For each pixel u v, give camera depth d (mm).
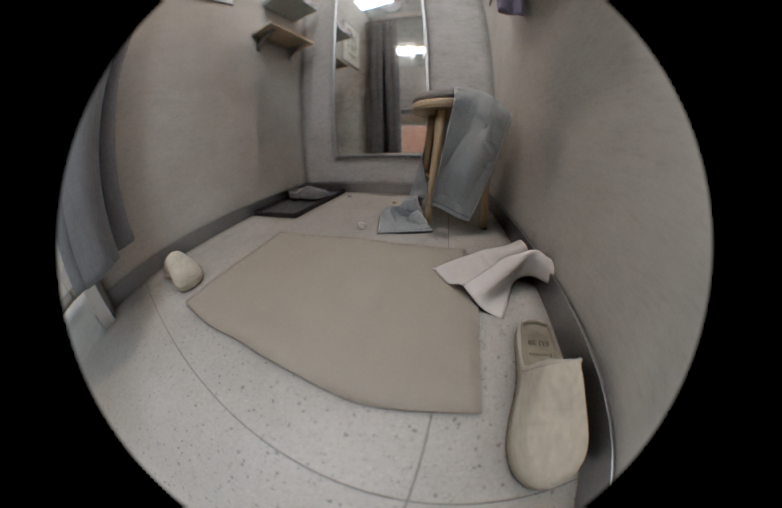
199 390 140
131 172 218
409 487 86
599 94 100
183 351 184
